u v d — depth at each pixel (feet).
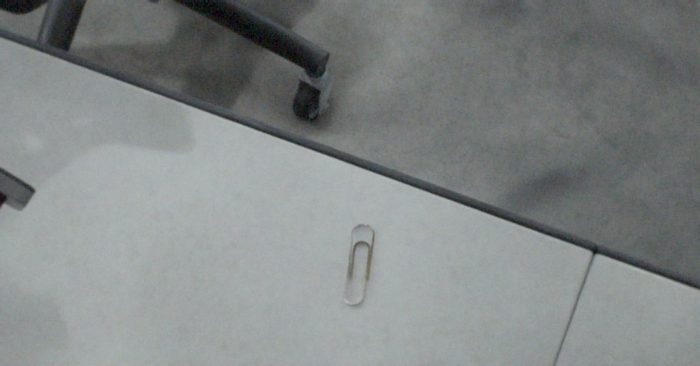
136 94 1.491
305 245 1.393
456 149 4.109
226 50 4.324
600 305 1.345
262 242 1.398
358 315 1.354
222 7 3.935
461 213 1.401
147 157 1.453
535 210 3.999
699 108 4.131
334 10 4.374
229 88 4.256
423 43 4.296
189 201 1.425
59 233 1.415
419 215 1.403
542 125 4.132
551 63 4.235
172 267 1.390
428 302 1.356
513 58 4.251
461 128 4.143
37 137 1.472
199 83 4.271
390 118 4.173
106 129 1.472
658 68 4.205
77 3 3.959
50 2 3.946
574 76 4.208
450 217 1.399
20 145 1.468
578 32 4.284
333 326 1.350
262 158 1.444
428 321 1.347
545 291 1.355
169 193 1.431
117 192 1.435
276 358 1.337
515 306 1.349
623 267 1.363
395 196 1.414
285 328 1.352
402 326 1.346
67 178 1.446
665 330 1.329
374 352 1.335
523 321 1.341
